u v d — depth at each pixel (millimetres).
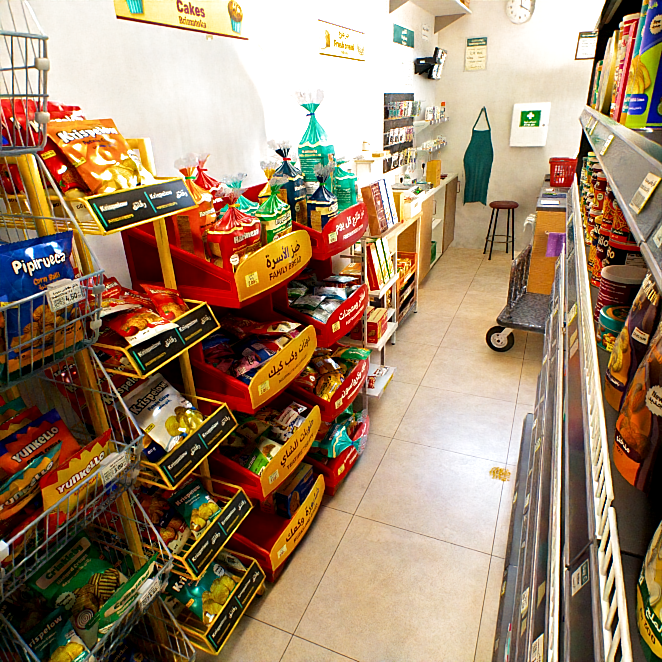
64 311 950
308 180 1924
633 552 409
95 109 1565
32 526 983
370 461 2557
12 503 899
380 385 2933
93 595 1312
